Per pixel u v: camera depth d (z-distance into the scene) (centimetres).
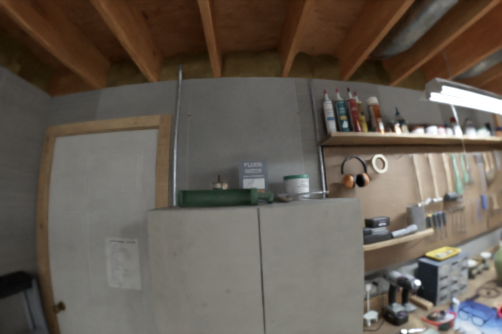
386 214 96.5
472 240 100.6
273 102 106.2
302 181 84.0
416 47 89.7
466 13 54.7
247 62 112.1
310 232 53.0
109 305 77.7
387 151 103.9
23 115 74.4
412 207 87.5
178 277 47.5
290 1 78.6
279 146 101.4
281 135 102.7
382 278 91.6
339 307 49.0
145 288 82.4
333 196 96.0
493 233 103.4
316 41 109.0
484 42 70.3
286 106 106.3
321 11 86.2
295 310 48.1
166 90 102.6
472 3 50.2
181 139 97.9
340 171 98.9
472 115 123.0
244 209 52.8
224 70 112.0
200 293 47.1
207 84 105.2
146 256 85.9
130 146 96.0
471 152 111.8
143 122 96.4
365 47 85.9
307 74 114.7
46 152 87.5
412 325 65.4
